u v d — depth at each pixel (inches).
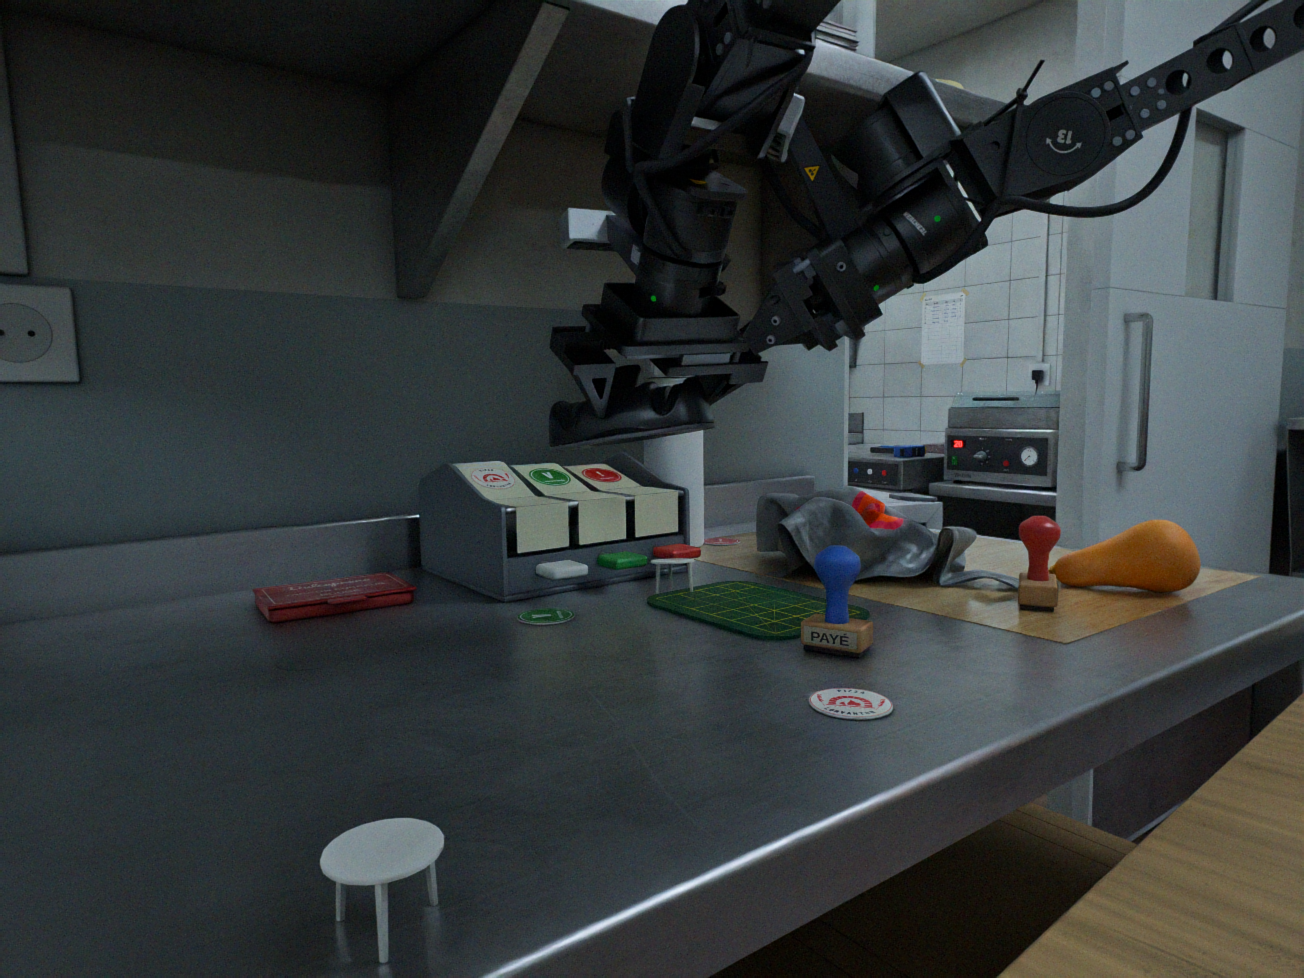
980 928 30.42
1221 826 16.29
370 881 11.18
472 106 29.99
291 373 34.90
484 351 39.90
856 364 160.66
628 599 31.30
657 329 22.47
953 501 124.76
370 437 37.02
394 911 12.48
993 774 17.90
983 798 17.73
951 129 22.50
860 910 31.50
